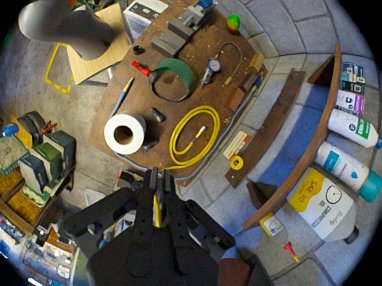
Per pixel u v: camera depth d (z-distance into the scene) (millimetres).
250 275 139
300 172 145
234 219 352
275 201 166
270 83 459
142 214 61
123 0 446
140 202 74
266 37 375
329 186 93
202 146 582
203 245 67
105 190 1602
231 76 439
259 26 335
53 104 814
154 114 435
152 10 431
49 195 697
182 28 269
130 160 512
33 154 504
